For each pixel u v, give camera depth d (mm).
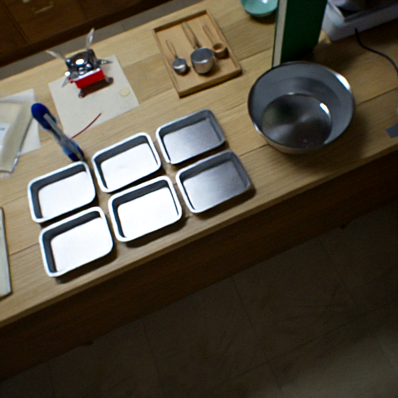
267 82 892
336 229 1652
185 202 844
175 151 903
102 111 981
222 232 974
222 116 933
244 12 1081
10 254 836
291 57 934
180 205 842
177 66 1010
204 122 930
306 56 986
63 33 2292
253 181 848
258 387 1424
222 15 1085
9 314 778
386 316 1481
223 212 823
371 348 1439
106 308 1149
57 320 1043
